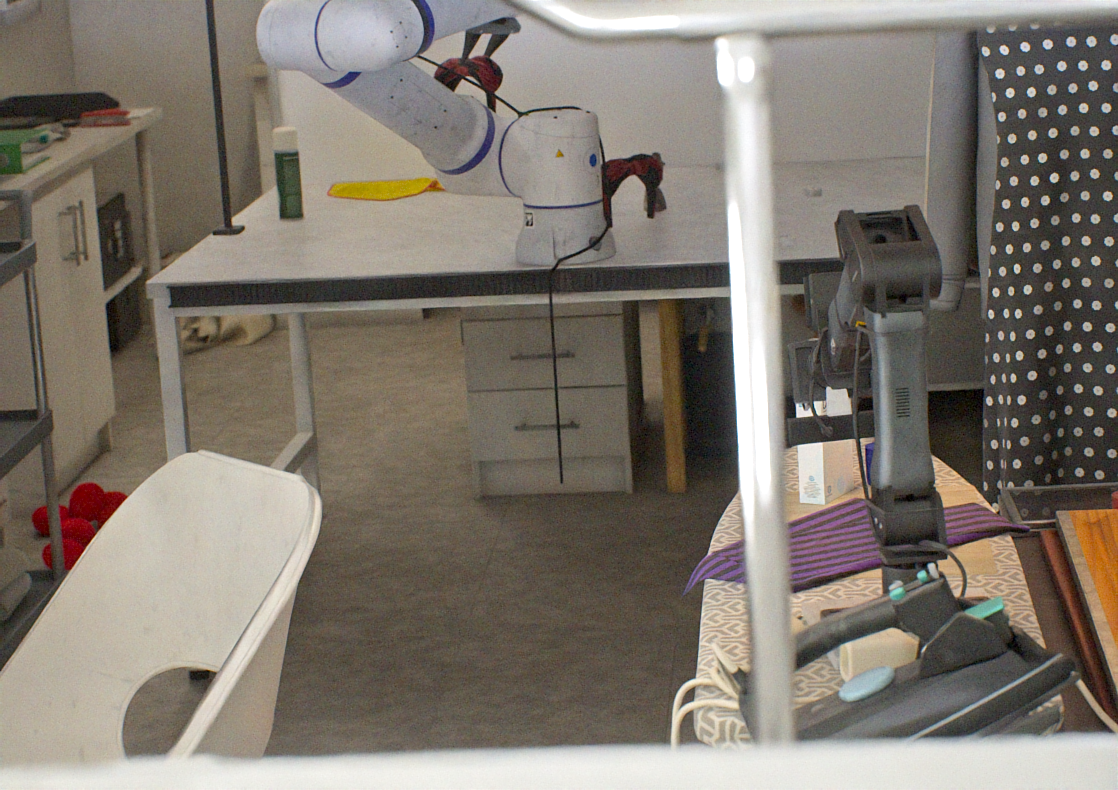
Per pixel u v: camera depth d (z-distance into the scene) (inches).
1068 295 164.88
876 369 116.91
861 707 103.46
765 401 54.61
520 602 242.96
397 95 208.69
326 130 267.91
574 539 261.67
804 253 215.51
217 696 133.34
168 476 147.78
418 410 318.43
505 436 275.86
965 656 103.02
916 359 116.40
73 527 267.22
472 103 217.56
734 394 289.11
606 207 231.92
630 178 259.50
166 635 147.40
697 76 263.04
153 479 148.04
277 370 344.59
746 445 54.92
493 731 210.82
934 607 103.03
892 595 103.31
